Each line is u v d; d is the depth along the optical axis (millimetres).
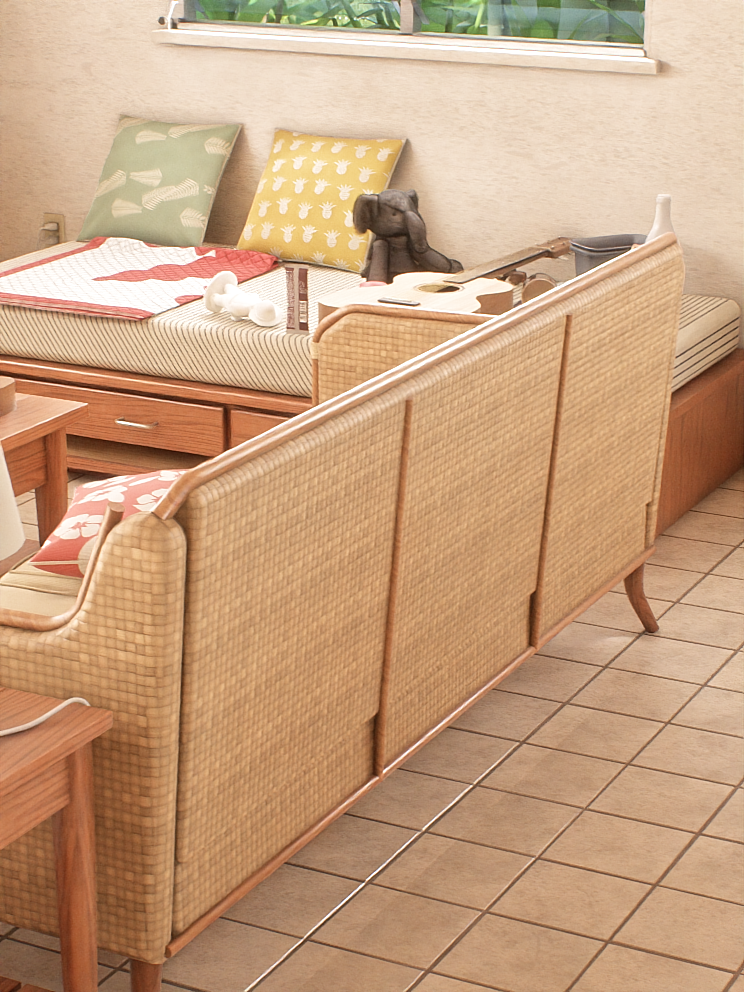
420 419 3319
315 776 3287
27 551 4628
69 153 6389
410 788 3865
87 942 2842
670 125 5542
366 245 5793
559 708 4201
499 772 3928
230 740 2992
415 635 3491
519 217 5798
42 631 2891
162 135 6121
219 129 6094
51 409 4552
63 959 2852
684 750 4018
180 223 6009
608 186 5662
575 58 5572
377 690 3405
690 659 4433
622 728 4110
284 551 3009
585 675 4352
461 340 3442
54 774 2728
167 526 2754
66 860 2801
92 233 6135
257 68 6033
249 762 3059
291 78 5994
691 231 5593
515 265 5435
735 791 3859
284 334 5151
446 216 5894
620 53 5570
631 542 4394
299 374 5120
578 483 4020
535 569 3918
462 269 5627
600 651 4473
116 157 6152
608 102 5601
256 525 2917
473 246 5882
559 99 5658
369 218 5507
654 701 4231
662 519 5158
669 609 4702
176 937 2976
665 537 5144
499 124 5753
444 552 3521
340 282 5681
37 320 5422
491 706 4207
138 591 2776
